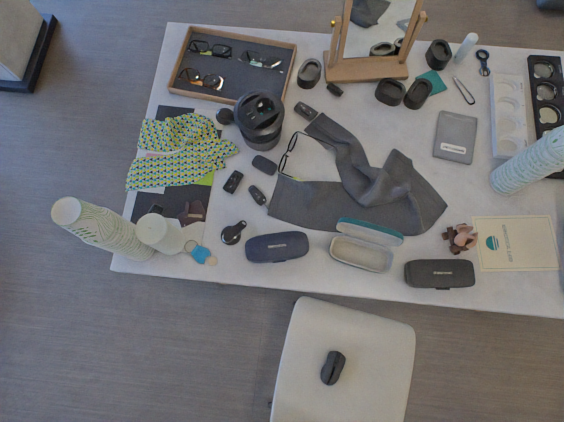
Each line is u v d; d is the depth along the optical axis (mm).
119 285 1655
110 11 2093
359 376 1122
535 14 2041
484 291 895
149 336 1591
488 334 1572
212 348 1573
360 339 1150
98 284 1658
